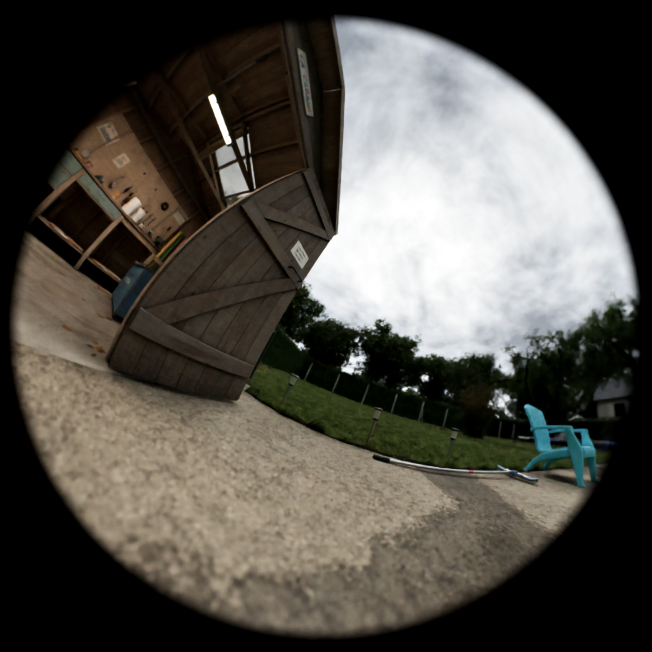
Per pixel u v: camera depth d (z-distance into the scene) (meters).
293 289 1.145
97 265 0.536
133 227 0.769
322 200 1.164
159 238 1.106
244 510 0.178
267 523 0.166
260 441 0.551
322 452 0.690
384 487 0.446
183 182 1.223
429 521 0.212
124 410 0.192
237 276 0.711
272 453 0.497
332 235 1.475
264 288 0.873
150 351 0.389
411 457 0.953
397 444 1.244
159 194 1.010
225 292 0.656
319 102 0.501
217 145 0.812
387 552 0.119
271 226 0.804
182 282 0.473
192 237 0.485
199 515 0.110
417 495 0.383
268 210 0.724
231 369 0.763
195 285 0.528
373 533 0.185
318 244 1.294
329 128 0.725
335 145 0.853
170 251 1.566
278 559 0.085
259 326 0.926
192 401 0.535
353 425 1.661
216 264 0.591
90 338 0.223
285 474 0.390
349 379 12.376
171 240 1.528
